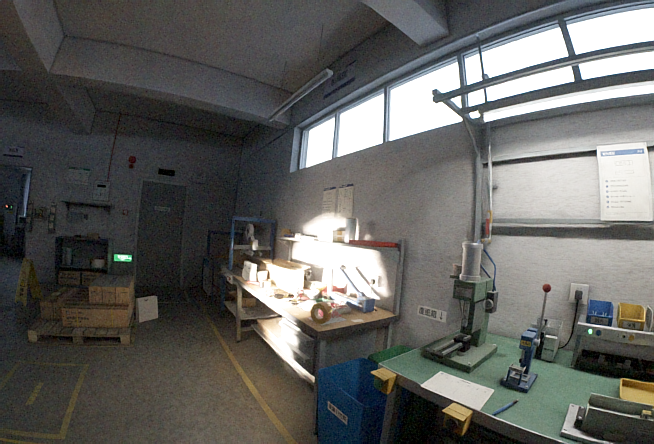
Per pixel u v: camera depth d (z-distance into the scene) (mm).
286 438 1329
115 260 3922
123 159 3982
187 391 1627
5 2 571
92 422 990
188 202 4787
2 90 2062
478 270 965
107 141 3767
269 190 3875
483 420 576
